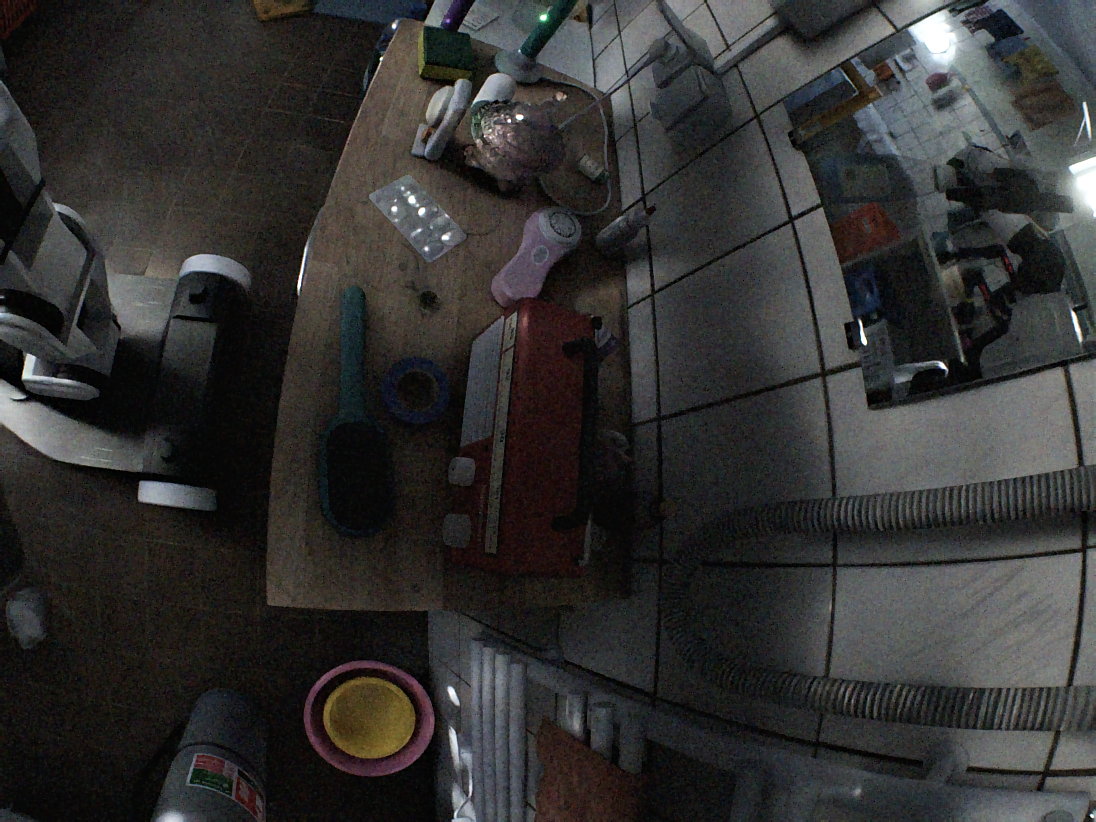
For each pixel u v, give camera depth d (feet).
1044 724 0.336
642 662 1.603
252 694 2.957
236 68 3.474
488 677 2.015
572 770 1.287
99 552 2.493
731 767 0.901
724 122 1.484
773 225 1.312
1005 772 0.464
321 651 3.354
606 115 2.158
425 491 1.394
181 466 2.505
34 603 2.003
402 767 3.099
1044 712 0.346
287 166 3.776
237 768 1.851
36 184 0.783
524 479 1.133
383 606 1.265
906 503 0.752
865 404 1.022
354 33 4.317
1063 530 0.526
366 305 1.386
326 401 1.283
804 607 1.094
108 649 2.350
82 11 1.982
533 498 1.136
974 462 0.748
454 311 1.538
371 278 1.405
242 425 3.351
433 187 1.568
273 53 3.724
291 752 2.983
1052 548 0.544
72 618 2.211
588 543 1.146
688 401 1.596
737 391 1.412
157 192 3.031
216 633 2.926
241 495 3.263
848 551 1.013
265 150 3.658
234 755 1.965
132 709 2.321
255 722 2.655
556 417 1.207
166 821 1.090
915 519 0.731
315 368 1.279
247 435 3.363
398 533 1.330
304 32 3.947
